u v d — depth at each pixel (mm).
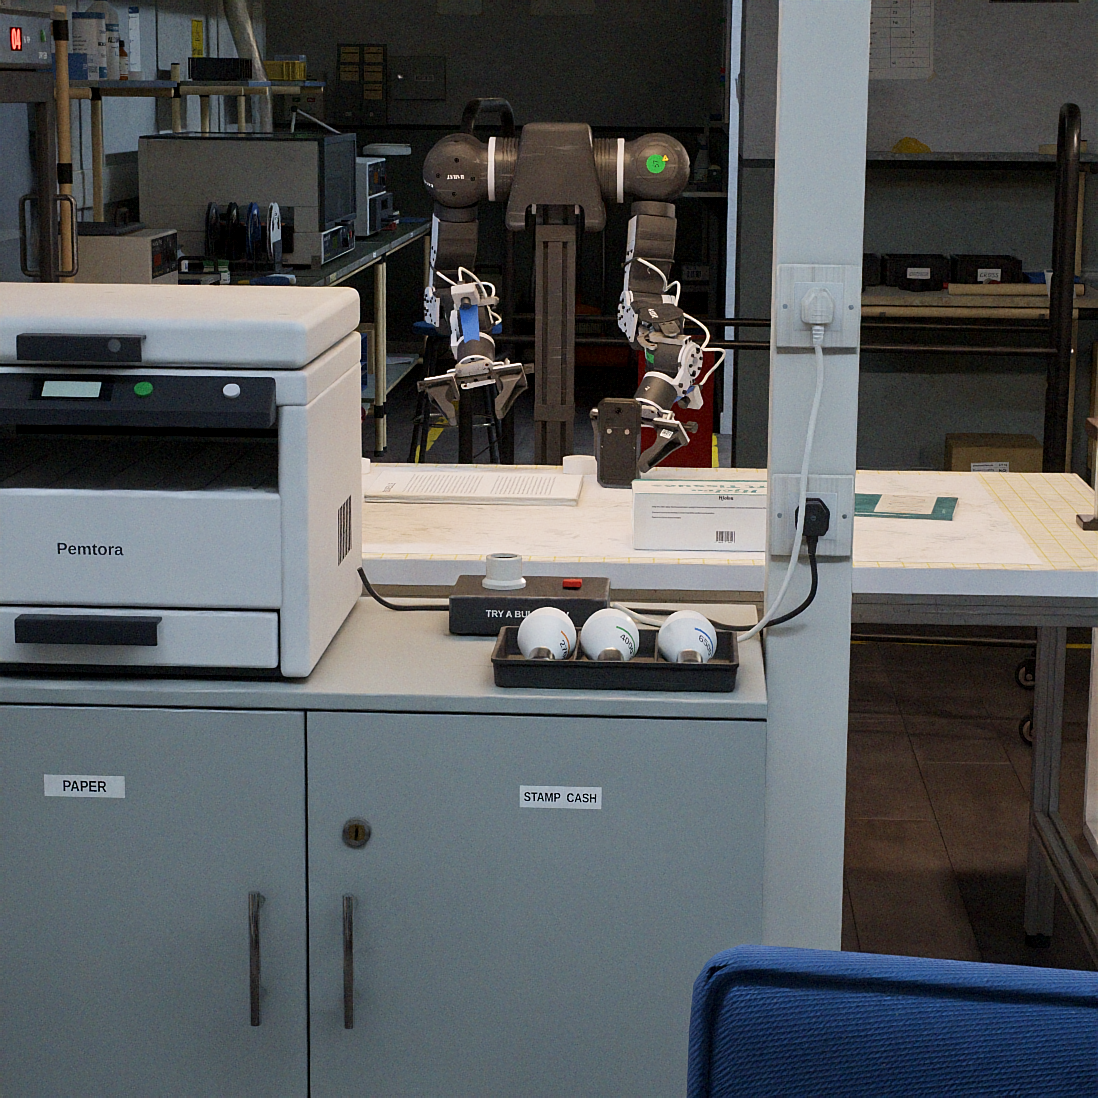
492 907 2461
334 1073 2502
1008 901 4068
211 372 2408
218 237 7357
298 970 2484
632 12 11600
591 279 11836
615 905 2453
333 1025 2493
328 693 2431
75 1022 2507
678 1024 2472
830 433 2617
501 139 3851
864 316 6904
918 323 5383
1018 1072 1067
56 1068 2517
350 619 2760
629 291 3839
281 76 9372
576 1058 2485
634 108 11679
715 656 2578
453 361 11838
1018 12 6733
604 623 2498
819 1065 1089
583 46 11640
